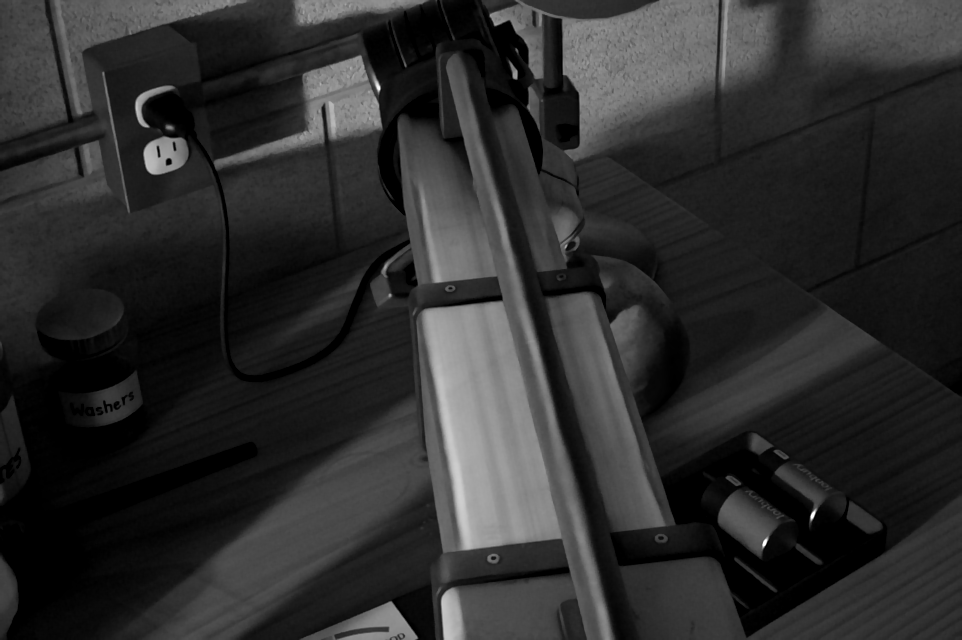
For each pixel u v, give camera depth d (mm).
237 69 1299
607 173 1510
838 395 1243
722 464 1177
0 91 1201
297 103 1344
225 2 1266
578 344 665
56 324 1182
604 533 526
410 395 1264
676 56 1548
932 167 1838
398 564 1119
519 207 763
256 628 1077
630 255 1371
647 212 1455
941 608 1067
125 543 1146
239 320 1351
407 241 1425
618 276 1172
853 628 1056
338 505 1168
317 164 1383
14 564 1072
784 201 1729
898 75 1734
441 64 792
